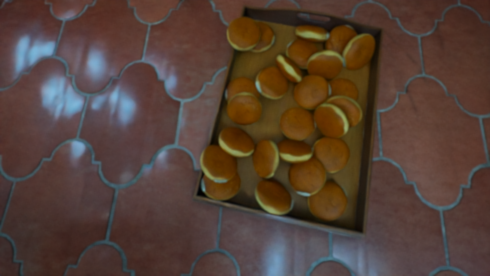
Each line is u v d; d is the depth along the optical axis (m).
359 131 0.553
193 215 0.539
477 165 0.557
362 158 0.530
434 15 0.661
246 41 0.541
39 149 0.583
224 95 0.560
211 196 0.473
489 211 0.531
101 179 0.565
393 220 0.529
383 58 0.630
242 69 0.598
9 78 0.634
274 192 0.467
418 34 0.649
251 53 0.609
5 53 0.653
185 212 0.541
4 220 0.543
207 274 0.508
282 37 0.620
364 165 0.513
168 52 0.645
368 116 0.544
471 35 0.644
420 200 0.539
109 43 0.656
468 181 0.551
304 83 0.541
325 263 0.510
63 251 0.524
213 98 0.610
